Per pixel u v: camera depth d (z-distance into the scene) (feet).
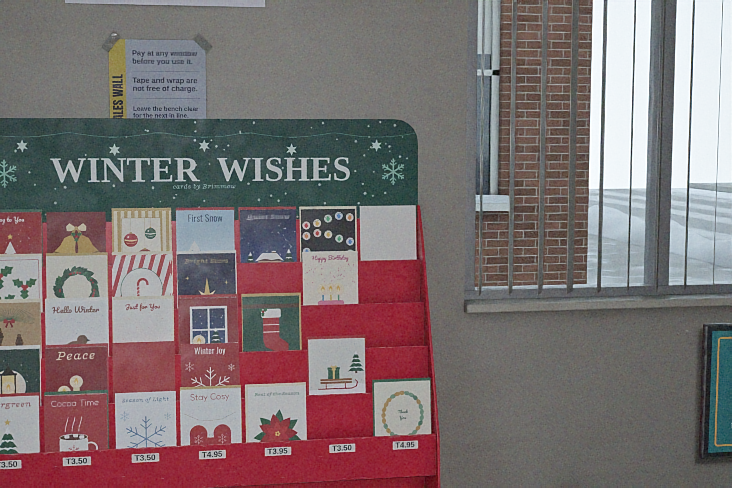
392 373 8.518
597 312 9.554
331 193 8.713
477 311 9.288
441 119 9.147
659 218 9.764
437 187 9.197
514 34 9.305
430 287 9.271
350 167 8.720
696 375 9.776
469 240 9.512
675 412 9.775
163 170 8.468
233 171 8.562
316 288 8.580
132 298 8.241
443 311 9.311
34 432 7.908
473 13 9.325
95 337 8.162
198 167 8.512
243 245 8.558
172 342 8.202
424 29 9.049
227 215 8.538
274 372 8.355
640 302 9.538
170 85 8.729
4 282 8.151
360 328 8.574
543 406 9.551
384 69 9.023
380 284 8.703
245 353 8.302
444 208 9.225
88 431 7.967
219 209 8.551
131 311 8.230
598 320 9.563
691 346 9.741
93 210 8.405
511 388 9.484
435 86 9.111
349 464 8.255
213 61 8.777
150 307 8.254
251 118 8.873
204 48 8.750
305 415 8.263
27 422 7.901
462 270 9.305
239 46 8.801
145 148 8.428
